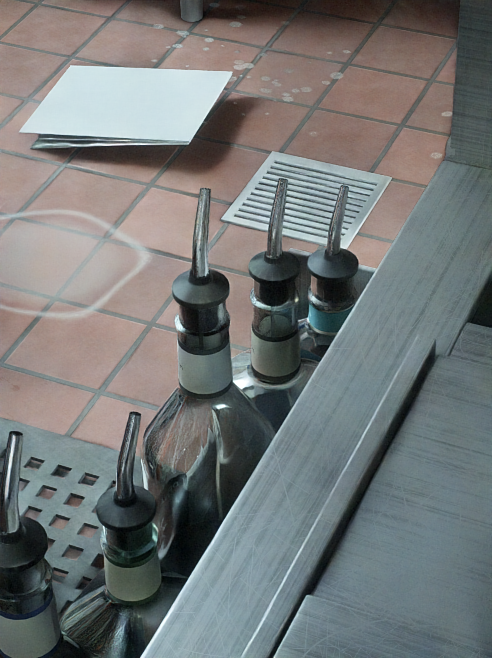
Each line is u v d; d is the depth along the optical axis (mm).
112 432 1993
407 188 2397
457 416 876
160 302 2195
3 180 2441
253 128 2539
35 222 2352
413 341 937
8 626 738
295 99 2605
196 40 2766
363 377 913
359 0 2866
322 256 1088
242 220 2336
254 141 2509
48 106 2545
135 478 1920
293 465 859
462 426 869
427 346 909
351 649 742
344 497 817
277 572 799
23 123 2568
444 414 877
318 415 889
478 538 805
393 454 854
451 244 1011
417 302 966
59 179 2439
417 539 805
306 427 882
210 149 2494
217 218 2348
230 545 814
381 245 2286
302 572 778
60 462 1945
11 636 742
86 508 1883
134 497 834
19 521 713
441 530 809
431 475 840
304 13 2833
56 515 1879
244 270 2247
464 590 778
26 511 1889
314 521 826
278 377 1012
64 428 2001
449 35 2758
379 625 752
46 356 2111
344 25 2795
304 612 760
